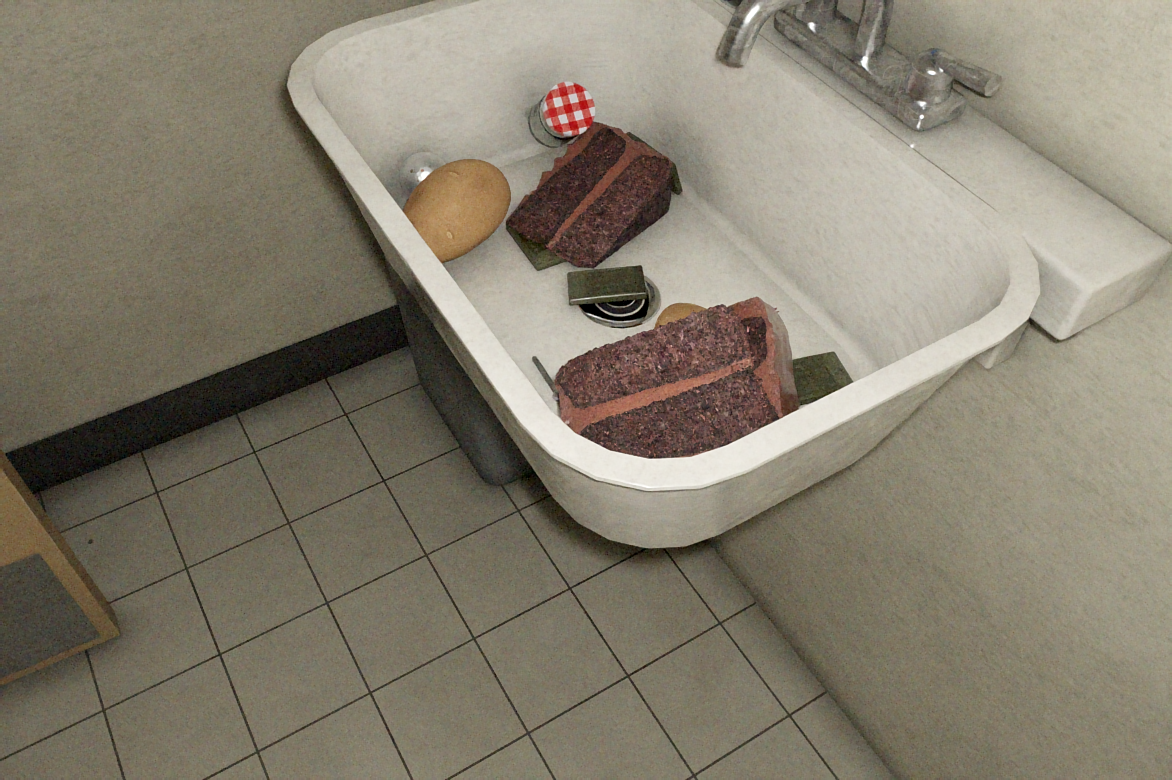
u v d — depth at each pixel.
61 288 1.288
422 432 1.582
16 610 1.197
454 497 1.501
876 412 0.586
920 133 0.704
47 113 1.131
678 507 0.555
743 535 1.348
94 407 1.445
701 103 0.839
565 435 0.519
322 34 1.243
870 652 1.172
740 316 0.624
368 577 1.409
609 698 1.298
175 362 1.468
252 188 1.338
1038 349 0.768
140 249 1.311
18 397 1.365
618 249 0.815
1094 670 0.852
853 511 1.086
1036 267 0.613
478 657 1.332
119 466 1.527
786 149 0.770
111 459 1.523
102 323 1.357
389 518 1.474
